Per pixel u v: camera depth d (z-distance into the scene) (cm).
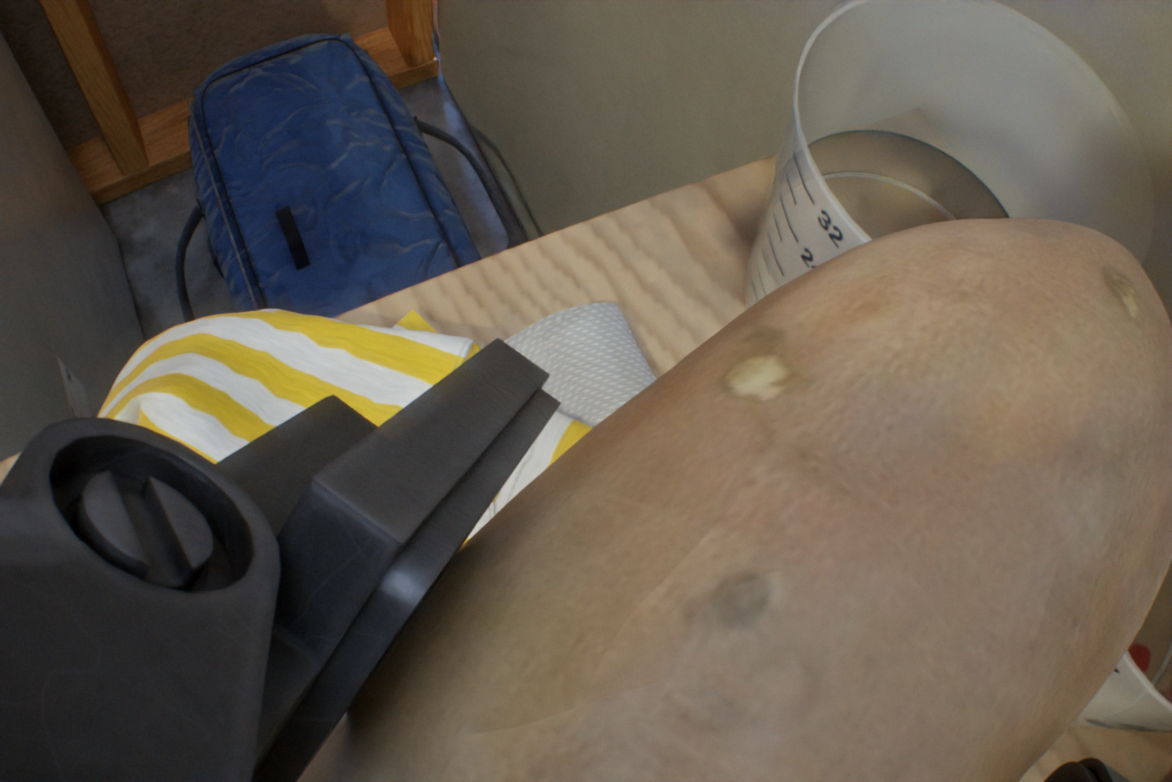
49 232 76.6
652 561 7.0
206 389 30.0
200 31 113.2
